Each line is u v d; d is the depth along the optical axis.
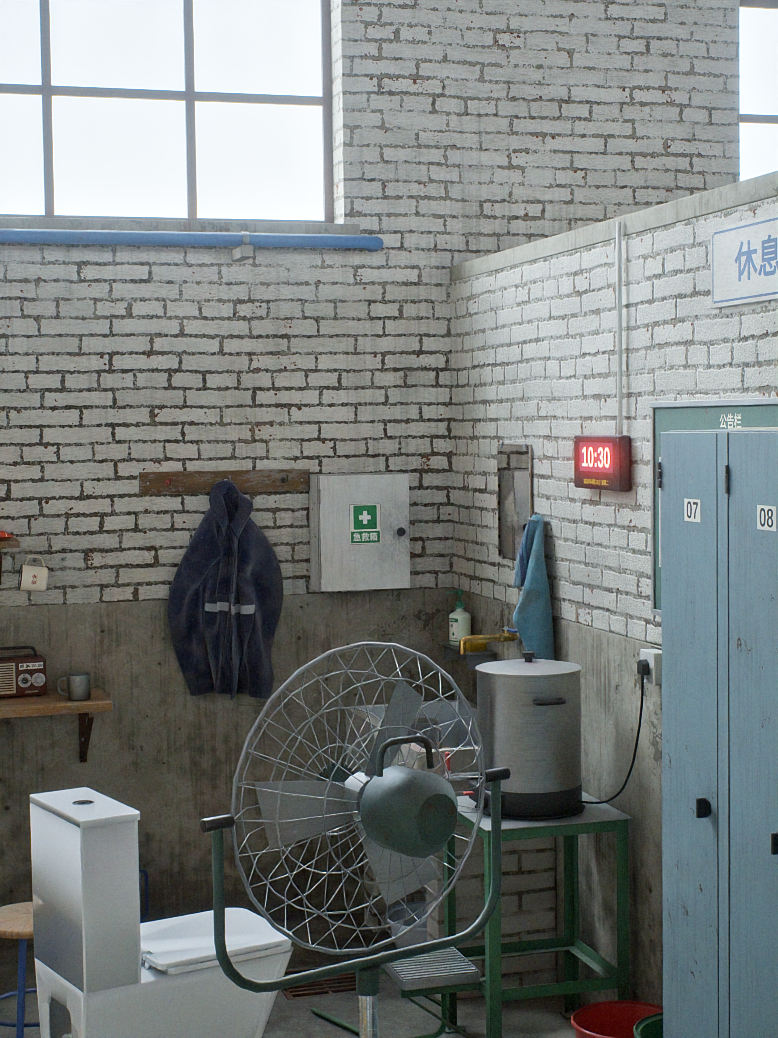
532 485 5.500
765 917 3.141
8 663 5.734
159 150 6.108
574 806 4.797
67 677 5.686
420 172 6.204
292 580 6.147
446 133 6.224
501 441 5.770
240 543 5.955
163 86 6.100
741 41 6.725
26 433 5.857
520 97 6.297
